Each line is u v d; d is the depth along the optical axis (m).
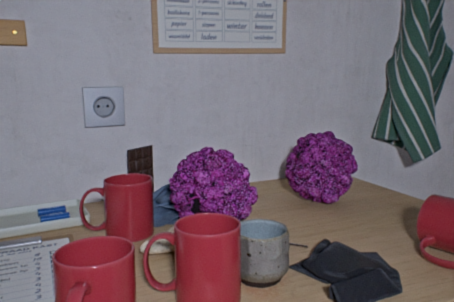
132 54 0.972
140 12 0.965
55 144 0.940
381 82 1.254
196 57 1.030
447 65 1.177
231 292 0.550
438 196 0.732
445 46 1.160
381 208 0.934
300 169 0.923
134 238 0.763
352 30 1.188
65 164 0.954
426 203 0.725
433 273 0.657
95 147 0.973
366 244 0.753
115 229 0.761
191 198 0.766
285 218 0.874
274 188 1.079
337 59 1.185
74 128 0.950
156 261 0.692
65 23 0.912
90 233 0.808
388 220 0.865
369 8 1.197
